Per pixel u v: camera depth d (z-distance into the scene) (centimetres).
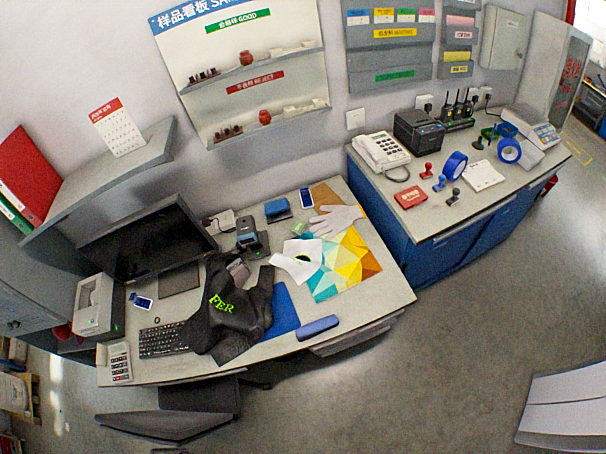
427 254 104.2
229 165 95.0
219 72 61.8
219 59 62.4
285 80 74.9
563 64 67.4
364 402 110.4
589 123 235.0
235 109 77.0
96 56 45.3
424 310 138.2
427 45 77.0
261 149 94.7
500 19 61.4
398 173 89.5
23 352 127.9
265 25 58.7
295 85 77.4
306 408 113.0
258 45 63.0
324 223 99.6
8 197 37.5
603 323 81.2
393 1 60.8
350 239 94.4
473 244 123.7
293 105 83.0
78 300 73.2
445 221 72.9
